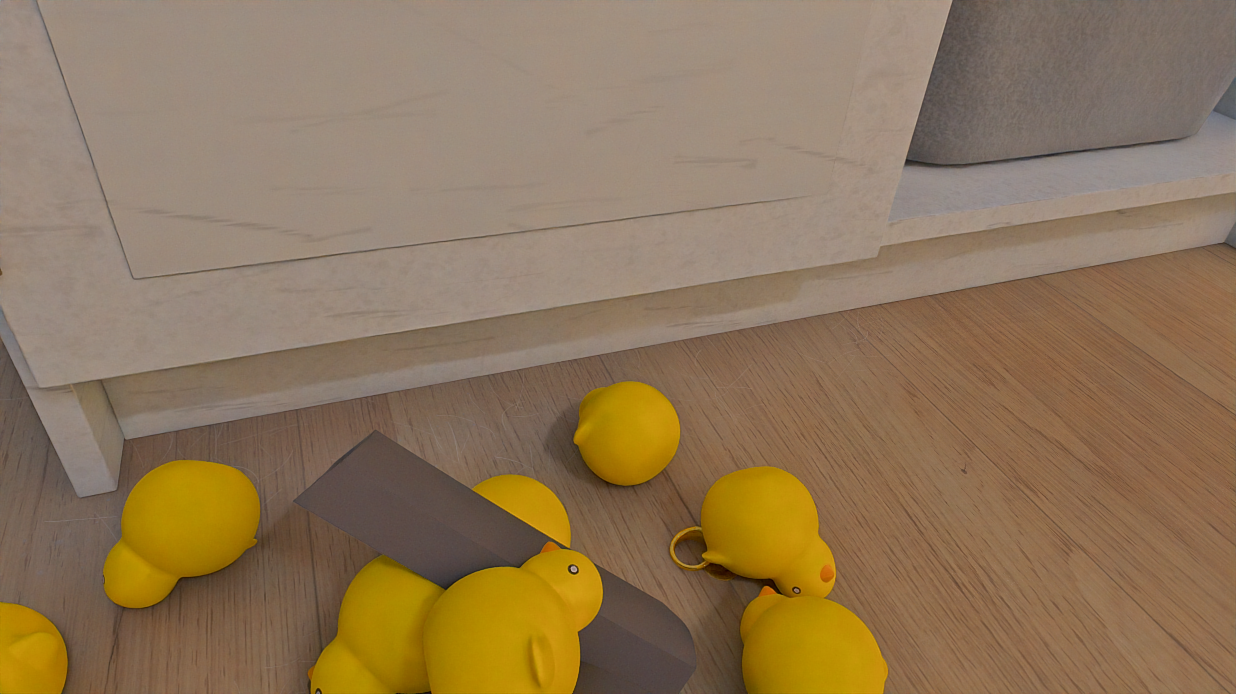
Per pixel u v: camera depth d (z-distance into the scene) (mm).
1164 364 577
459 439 471
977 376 552
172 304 358
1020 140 584
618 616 325
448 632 258
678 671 330
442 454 461
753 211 445
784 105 410
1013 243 632
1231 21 580
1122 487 474
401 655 290
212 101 315
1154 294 655
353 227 365
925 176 572
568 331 523
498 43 341
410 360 491
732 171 422
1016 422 516
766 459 474
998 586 411
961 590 408
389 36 324
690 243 442
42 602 370
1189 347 597
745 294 560
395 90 337
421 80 338
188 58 303
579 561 293
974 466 481
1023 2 503
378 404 491
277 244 357
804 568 378
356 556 401
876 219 482
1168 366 576
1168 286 667
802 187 445
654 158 401
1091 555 432
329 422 476
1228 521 458
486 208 384
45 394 380
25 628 308
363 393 493
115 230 331
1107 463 490
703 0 363
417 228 377
